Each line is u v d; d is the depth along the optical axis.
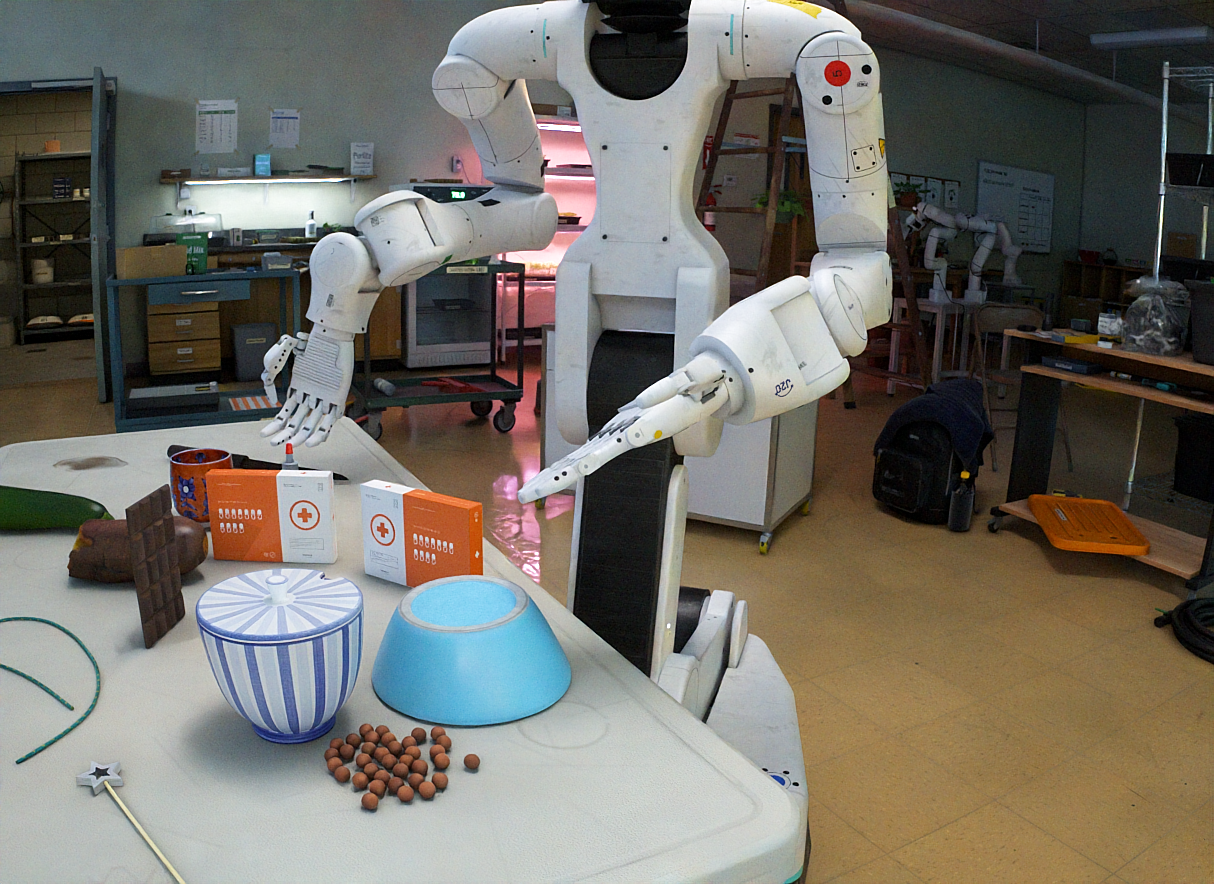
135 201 5.574
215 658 0.522
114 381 3.563
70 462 1.162
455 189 6.059
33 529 0.896
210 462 0.920
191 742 0.543
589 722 0.610
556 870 0.455
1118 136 9.717
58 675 0.602
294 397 1.118
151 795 0.480
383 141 6.335
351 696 0.625
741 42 0.965
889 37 7.862
